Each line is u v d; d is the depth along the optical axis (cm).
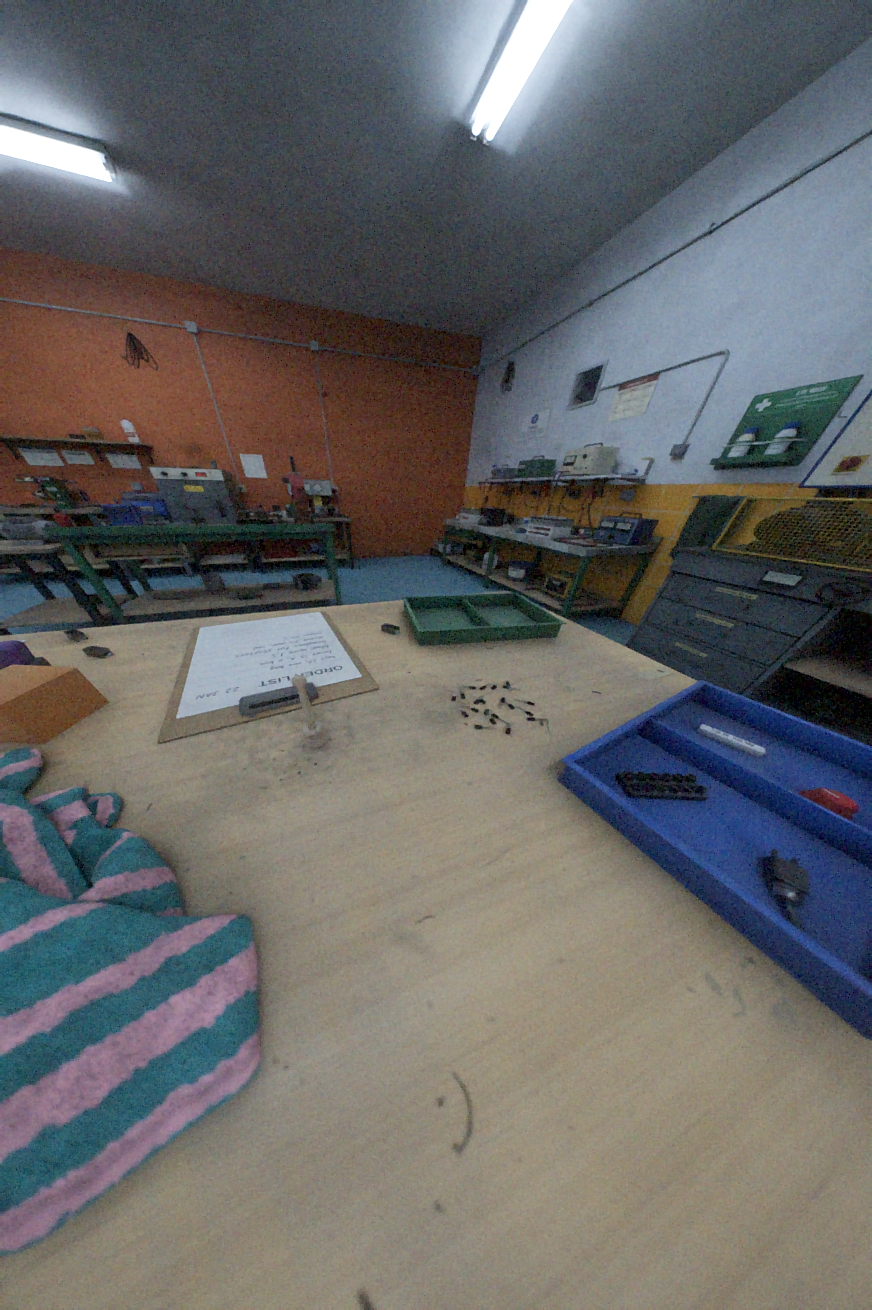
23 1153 10.4
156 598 211.7
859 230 118.2
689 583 137.7
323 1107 12.3
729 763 25.2
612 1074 13.1
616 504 227.9
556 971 15.9
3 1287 9.4
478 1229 10.3
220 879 19.3
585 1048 13.7
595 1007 14.8
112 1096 11.4
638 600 226.9
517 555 345.6
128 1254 9.9
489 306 272.0
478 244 204.1
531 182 162.6
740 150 141.3
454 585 320.3
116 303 243.6
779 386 144.5
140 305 247.7
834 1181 11.1
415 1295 9.4
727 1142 11.8
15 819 17.7
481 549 360.5
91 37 113.2
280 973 15.6
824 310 129.0
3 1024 11.4
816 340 132.3
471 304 269.6
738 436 159.9
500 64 115.6
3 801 18.5
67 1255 9.8
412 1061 13.3
